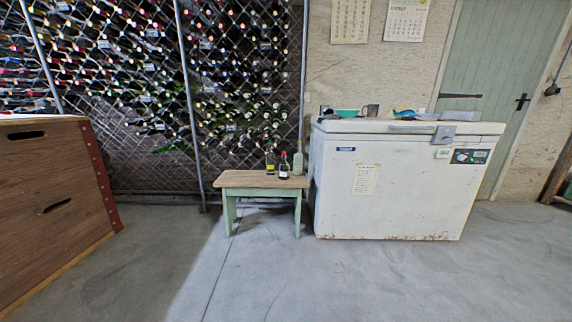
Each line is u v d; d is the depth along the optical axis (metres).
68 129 1.050
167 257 1.159
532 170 1.831
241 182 1.203
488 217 1.635
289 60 1.367
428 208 1.206
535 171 1.834
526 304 0.909
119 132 1.682
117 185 1.859
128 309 0.863
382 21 1.442
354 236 1.281
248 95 1.311
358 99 1.626
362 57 1.522
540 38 1.471
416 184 1.151
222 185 1.188
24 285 0.882
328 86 1.595
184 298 0.915
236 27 1.273
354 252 1.220
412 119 1.072
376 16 1.431
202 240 1.309
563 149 1.761
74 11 1.284
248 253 1.199
